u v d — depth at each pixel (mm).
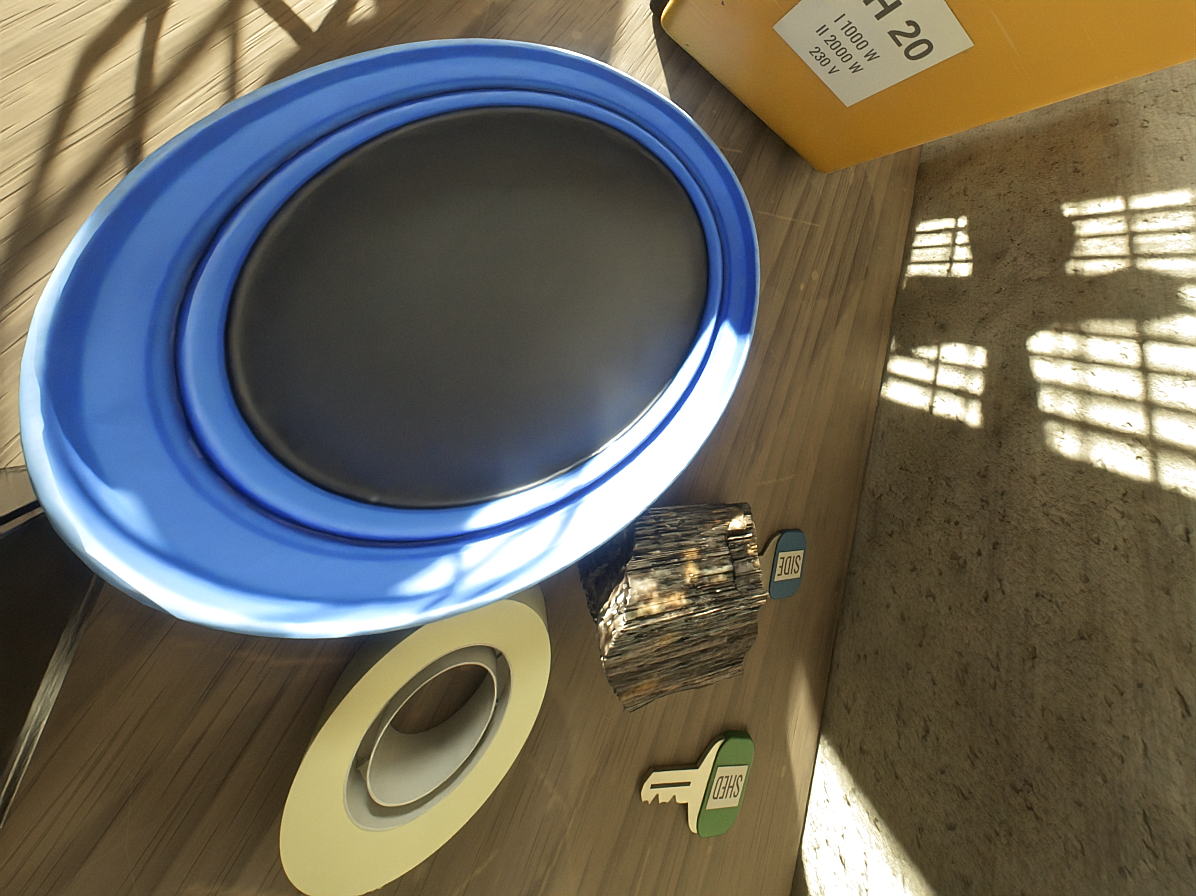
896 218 309
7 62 96
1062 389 187
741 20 158
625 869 134
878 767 166
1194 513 139
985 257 254
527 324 144
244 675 98
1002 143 293
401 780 102
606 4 196
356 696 97
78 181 99
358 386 117
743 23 159
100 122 102
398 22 144
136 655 91
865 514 226
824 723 189
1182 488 144
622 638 111
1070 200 232
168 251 95
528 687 116
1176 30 102
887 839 154
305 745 102
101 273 85
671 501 167
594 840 131
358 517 108
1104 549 151
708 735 158
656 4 202
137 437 87
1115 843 119
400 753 107
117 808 86
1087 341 189
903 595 192
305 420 111
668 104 169
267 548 95
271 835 96
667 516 145
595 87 166
